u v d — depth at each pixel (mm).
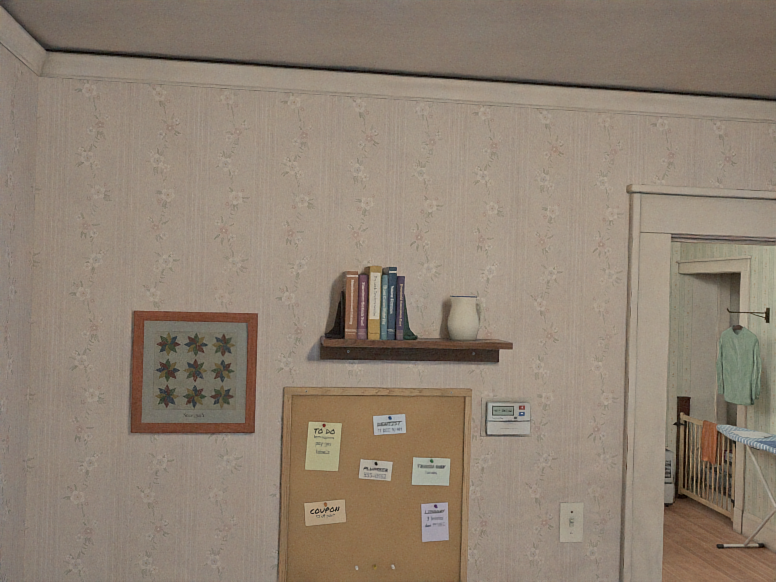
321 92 2003
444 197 2055
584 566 2112
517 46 1788
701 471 6690
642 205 2115
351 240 2020
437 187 2052
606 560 2121
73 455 1922
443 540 2043
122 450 1939
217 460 1972
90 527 1928
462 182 2062
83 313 1925
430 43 1784
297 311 2000
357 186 2022
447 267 2057
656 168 2140
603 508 2120
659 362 2123
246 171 1981
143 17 1664
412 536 2031
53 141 1914
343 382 2018
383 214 2032
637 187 2090
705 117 2155
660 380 2124
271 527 1992
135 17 1665
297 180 2000
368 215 2026
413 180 2043
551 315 2098
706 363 6889
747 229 2159
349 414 2007
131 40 1824
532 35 1710
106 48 1892
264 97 1988
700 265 6479
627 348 2113
